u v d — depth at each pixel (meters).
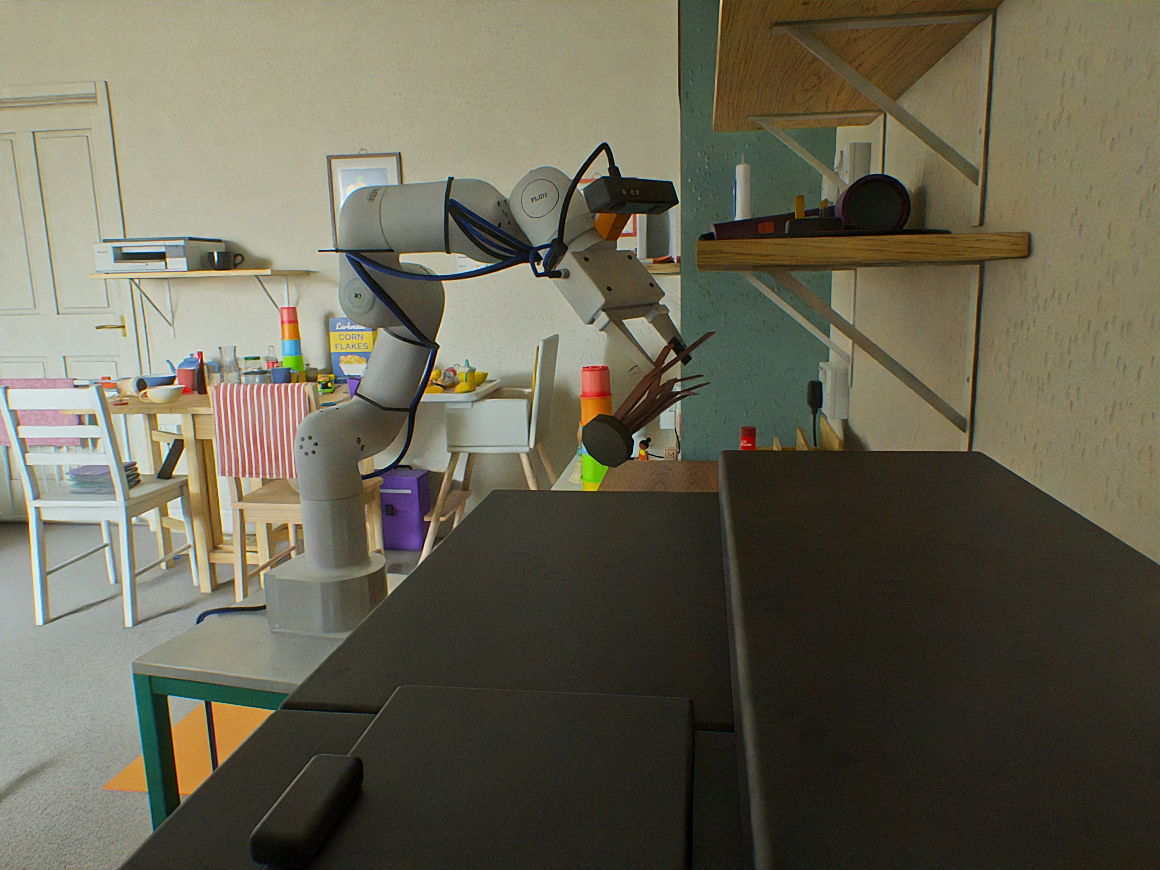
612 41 3.467
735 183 1.487
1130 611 0.221
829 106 1.158
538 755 0.199
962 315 0.838
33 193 4.030
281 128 3.724
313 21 3.618
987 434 0.763
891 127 1.160
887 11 0.743
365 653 0.267
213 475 3.302
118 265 3.580
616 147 3.544
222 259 3.624
